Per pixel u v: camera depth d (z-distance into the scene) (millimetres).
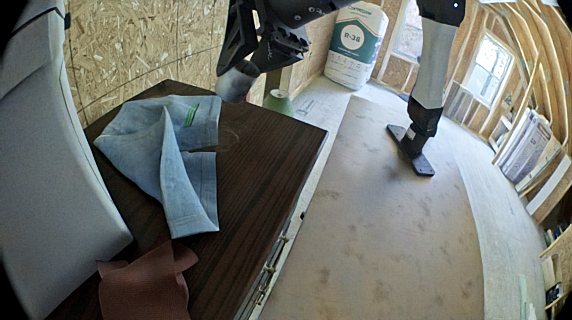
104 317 100
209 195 274
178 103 409
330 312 212
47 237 82
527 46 1492
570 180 885
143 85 567
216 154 339
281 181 322
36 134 62
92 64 341
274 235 254
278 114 463
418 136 460
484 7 1770
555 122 1417
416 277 255
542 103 1792
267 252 237
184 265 185
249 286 201
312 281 242
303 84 2530
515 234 1336
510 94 2406
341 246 287
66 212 104
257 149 366
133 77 511
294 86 2278
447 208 378
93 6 243
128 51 444
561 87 944
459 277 252
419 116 419
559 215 1522
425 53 335
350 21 2368
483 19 1953
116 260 172
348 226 315
